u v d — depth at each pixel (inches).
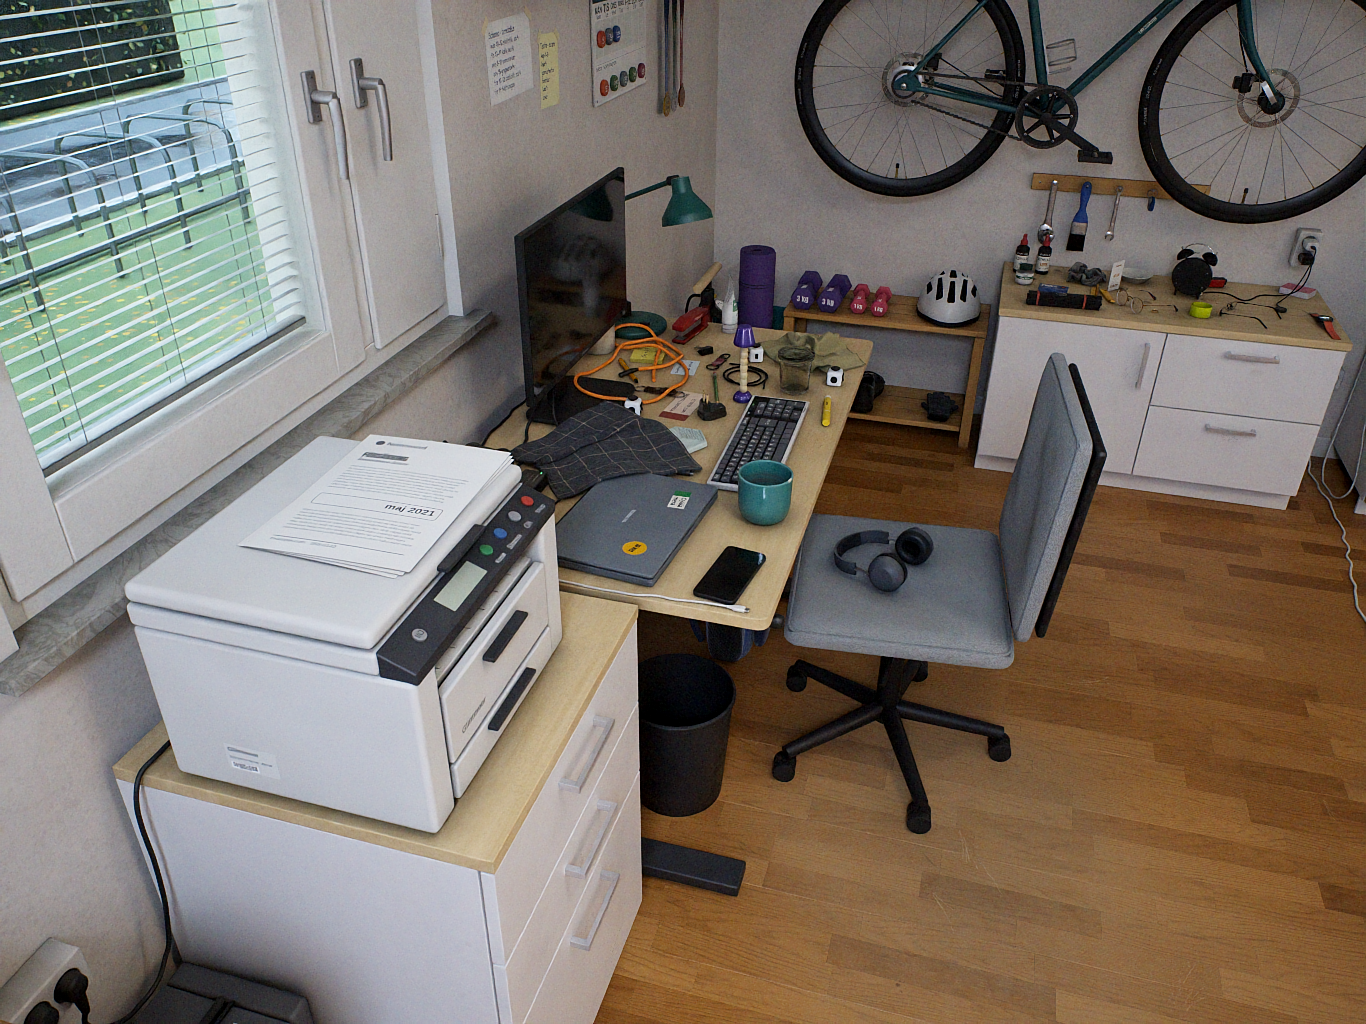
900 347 153.79
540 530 55.01
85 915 53.18
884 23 123.75
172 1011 55.34
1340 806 89.61
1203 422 127.09
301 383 64.86
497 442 83.37
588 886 63.27
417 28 72.27
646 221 122.51
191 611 45.34
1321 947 77.71
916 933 78.49
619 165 111.04
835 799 89.86
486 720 51.42
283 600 44.86
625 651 63.27
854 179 133.59
